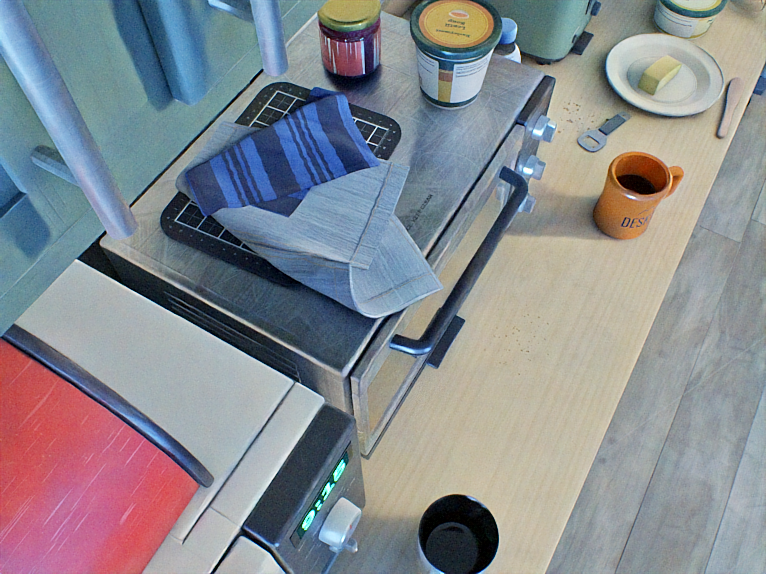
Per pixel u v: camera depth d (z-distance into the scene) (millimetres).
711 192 2208
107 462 441
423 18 723
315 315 643
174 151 373
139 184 359
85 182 248
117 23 300
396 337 647
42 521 414
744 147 2307
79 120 230
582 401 875
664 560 1633
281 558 547
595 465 1751
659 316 1974
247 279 663
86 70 296
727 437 1788
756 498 1707
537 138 821
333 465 557
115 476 446
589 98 1155
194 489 515
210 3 313
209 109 384
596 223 1012
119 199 264
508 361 905
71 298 618
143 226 696
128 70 318
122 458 448
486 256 697
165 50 321
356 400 655
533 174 886
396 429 857
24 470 411
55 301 616
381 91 795
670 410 1827
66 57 284
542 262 985
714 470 1744
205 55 328
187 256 677
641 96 1149
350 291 608
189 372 580
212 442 549
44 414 421
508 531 793
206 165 713
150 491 469
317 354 622
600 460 1758
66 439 426
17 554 405
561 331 927
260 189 705
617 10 1273
